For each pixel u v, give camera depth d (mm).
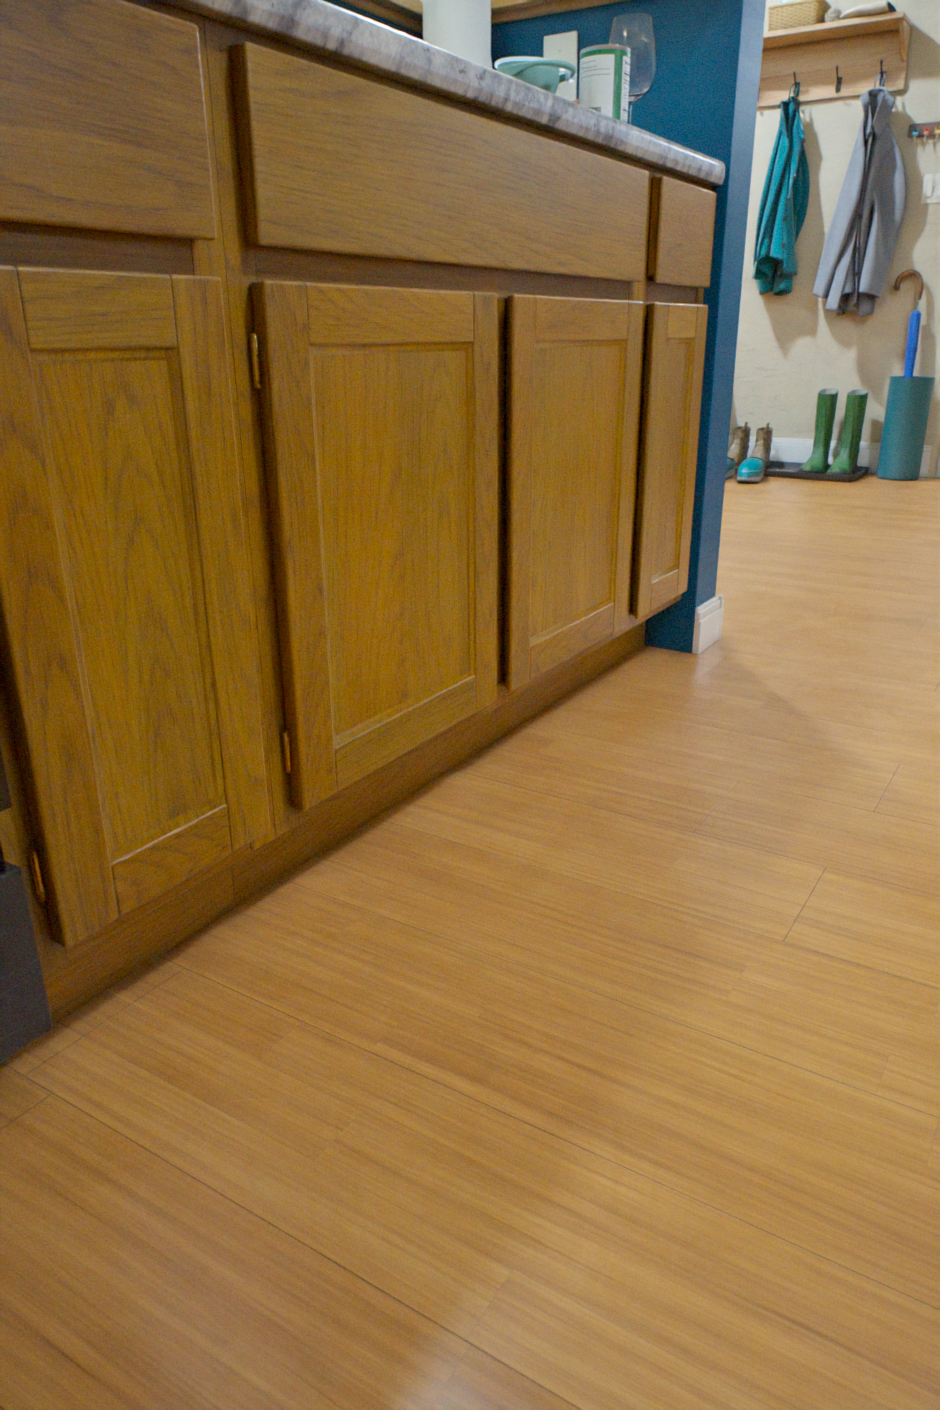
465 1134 832
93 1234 741
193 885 989
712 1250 727
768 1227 745
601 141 1362
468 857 1271
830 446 4742
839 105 4300
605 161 1383
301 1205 765
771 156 4386
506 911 1153
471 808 1402
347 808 1315
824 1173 793
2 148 669
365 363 1038
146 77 751
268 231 884
